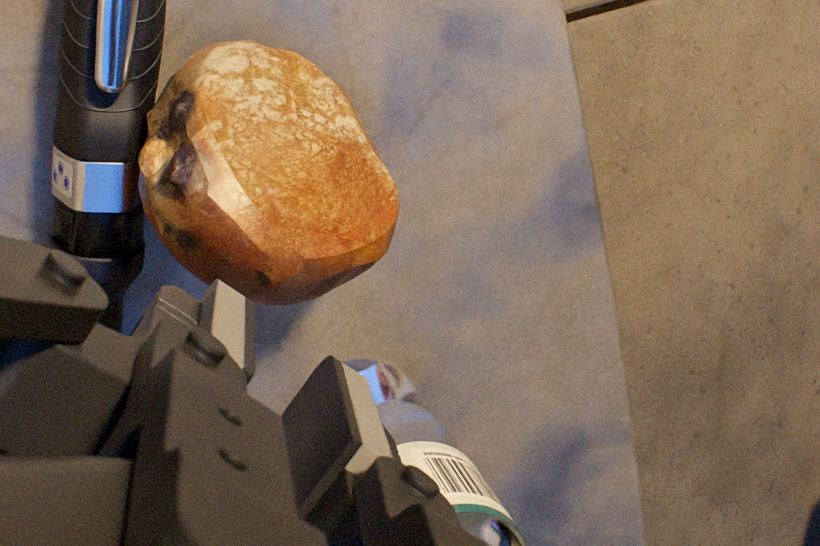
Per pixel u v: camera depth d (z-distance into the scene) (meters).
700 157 1.179
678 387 1.297
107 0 0.348
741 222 1.233
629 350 1.249
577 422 0.541
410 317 0.487
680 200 1.192
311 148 0.382
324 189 0.377
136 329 0.145
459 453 0.418
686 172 1.181
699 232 1.218
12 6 0.381
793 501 1.458
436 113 0.453
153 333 0.117
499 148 0.469
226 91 0.361
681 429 1.326
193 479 0.067
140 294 0.442
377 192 0.399
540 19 0.451
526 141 0.471
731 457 1.377
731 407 1.341
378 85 0.440
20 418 0.107
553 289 0.505
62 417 0.110
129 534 0.070
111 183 0.376
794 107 1.196
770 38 1.150
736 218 1.228
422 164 0.460
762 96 1.176
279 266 0.353
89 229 0.386
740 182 1.210
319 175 0.378
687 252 1.223
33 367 0.106
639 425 1.299
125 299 0.441
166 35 0.405
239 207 0.344
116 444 0.096
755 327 1.302
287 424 0.164
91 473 0.078
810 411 1.396
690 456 1.350
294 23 0.419
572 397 0.533
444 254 0.480
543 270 0.499
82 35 0.358
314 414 0.154
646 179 1.167
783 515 1.462
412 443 0.411
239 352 0.133
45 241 0.420
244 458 0.084
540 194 0.484
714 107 1.161
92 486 0.076
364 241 0.381
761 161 1.209
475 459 0.529
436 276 0.483
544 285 0.503
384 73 0.439
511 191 0.479
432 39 0.440
